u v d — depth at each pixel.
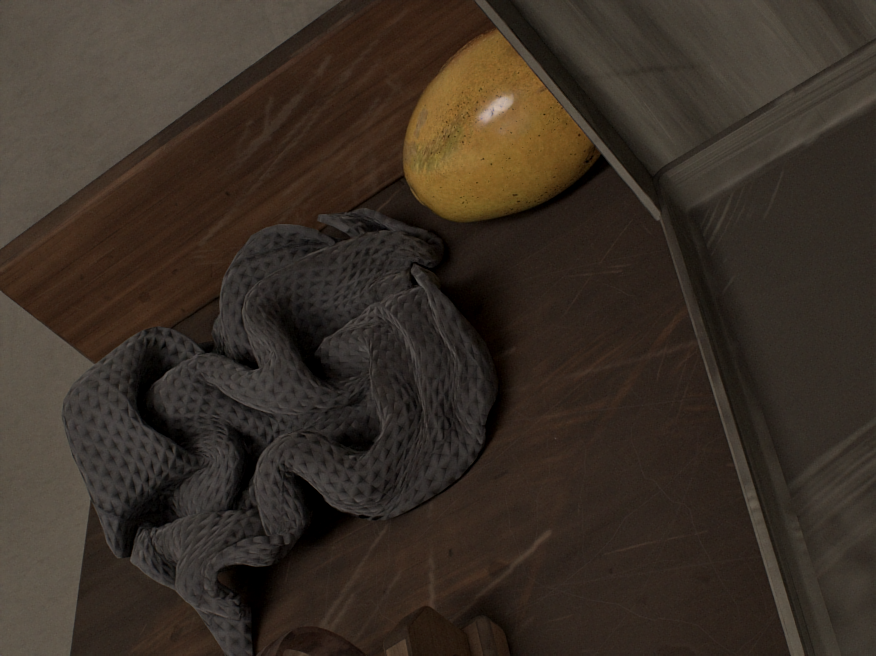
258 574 0.464
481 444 0.428
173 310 0.594
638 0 0.387
